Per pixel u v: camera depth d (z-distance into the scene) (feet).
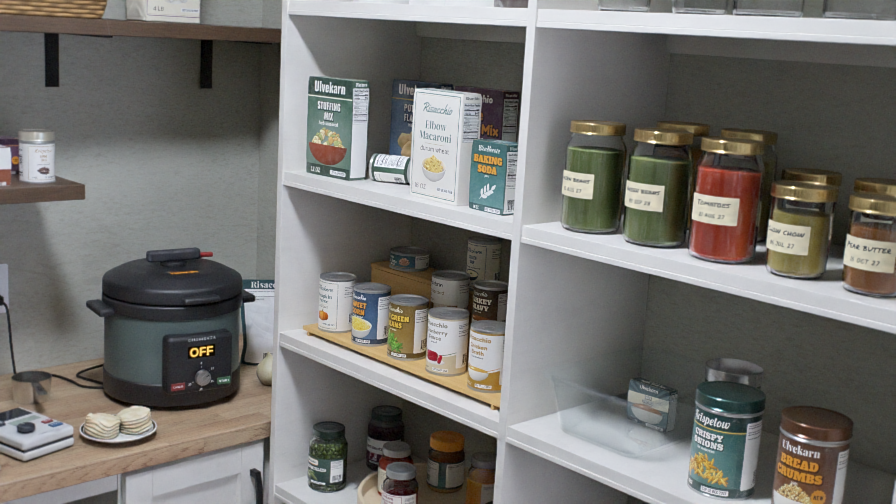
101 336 8.914
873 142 5.552
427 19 6.161
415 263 7.640
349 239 7.823
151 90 8.819
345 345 7.198
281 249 7.434
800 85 5.814
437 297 6.970
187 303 7.600
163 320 7.655
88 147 8.545
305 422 7.854
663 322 6.607
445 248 7.966
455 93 6.214
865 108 5.566
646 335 6.709
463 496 7.545
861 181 5.103
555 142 5.841
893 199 4.543
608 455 5.663
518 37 7.170
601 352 6.459
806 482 4.844
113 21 7.466
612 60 6.039
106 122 8.608
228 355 7.879
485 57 7.493
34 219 8.356
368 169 7.668
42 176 7.462
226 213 9.509
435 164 6.395
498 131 6.761
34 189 7.305
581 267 6.185
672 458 5.674
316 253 7.644
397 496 7.004
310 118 7.222
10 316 8.367
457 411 6.289
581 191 5.584
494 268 7.144
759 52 5.903
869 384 5.687
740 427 5.113
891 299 4.536
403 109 7.382
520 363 5.976
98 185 8.659
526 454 6.155
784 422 4.906
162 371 7.720
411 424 8.433
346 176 7.039
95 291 8.806
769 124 5.968
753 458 5.187
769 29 4.632
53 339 8.637
